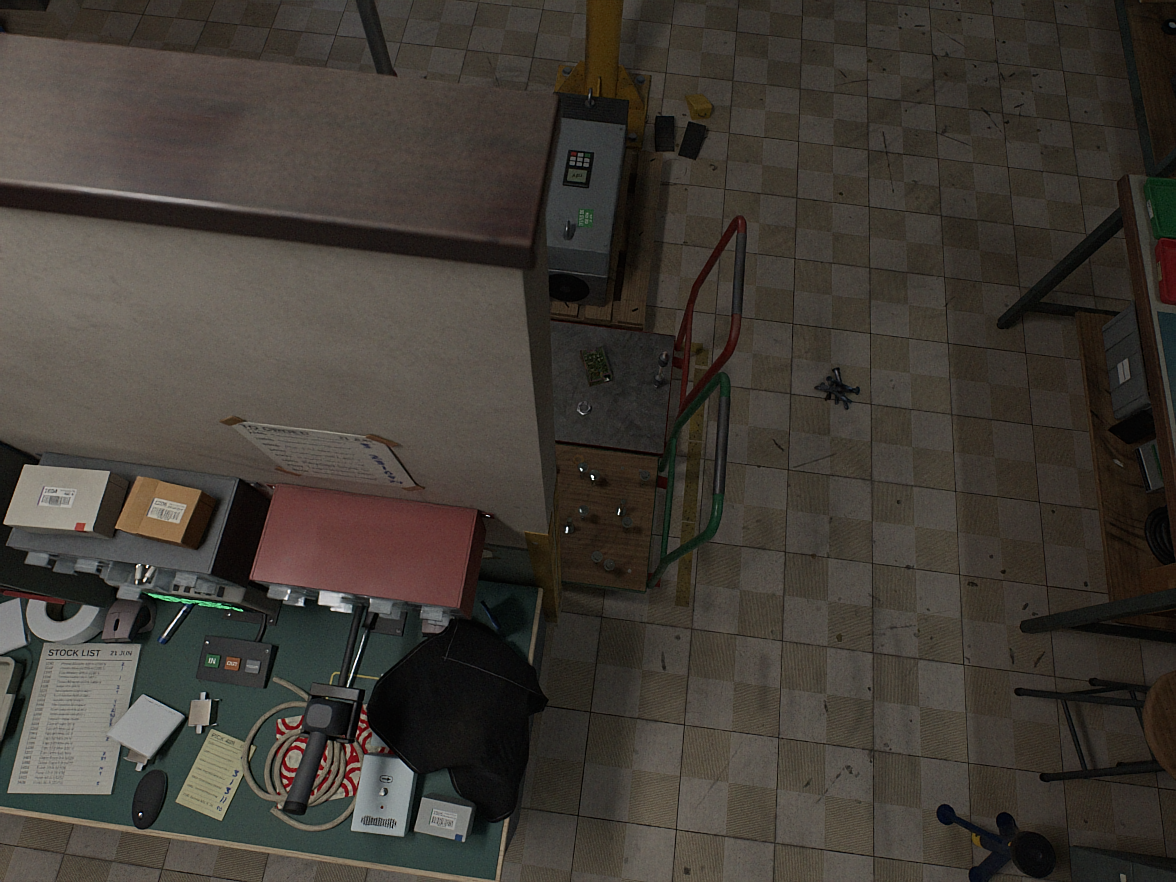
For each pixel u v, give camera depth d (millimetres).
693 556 2541
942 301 2919
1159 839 2261
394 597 1059
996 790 2301
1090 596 2521
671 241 2990
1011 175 3147
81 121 472
